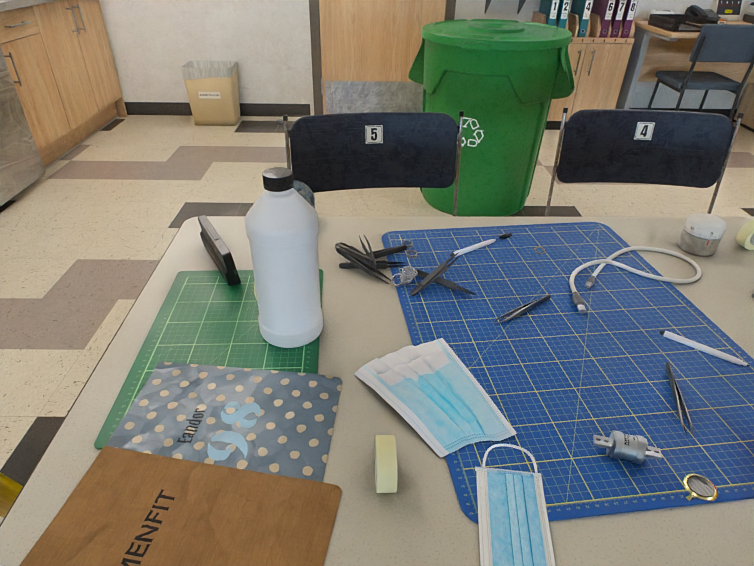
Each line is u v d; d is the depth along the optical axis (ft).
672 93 13.397
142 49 12.780
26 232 8.221
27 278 7.127
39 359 5.776
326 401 2.028
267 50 12.798
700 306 2.606
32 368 5.656
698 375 2.179
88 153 11.211
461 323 2.454
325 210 9.014
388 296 2.646
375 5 12.219
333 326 2.437
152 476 1.739
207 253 2.982
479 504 1.667
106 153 11.224
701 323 2.477
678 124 5.024
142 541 1.558
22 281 7.064
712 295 2.689
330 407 2.004
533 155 8.376
